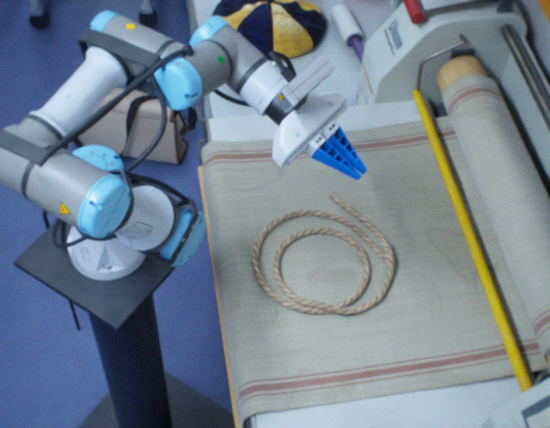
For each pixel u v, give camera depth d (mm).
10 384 2231
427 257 1413
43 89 2905
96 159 1215
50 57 3004
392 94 1622
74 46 3043
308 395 1254
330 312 1343
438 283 1382
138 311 1449
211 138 1565
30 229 2541
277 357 1288
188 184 2668
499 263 1395
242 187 1493
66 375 2252
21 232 2533
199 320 2368
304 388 1261
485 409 1251
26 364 2268
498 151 1403
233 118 1598
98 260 1302
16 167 968
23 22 3114
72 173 952
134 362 1574
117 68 1052
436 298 1364
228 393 2235
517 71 1556
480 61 1564
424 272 1396
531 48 1603
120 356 1549
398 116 1615
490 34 1535
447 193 1495
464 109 1480
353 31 1854
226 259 1397
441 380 1274
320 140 1091
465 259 1408
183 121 2657
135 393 1676
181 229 1159
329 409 1243
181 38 3088
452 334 1326
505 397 1264
